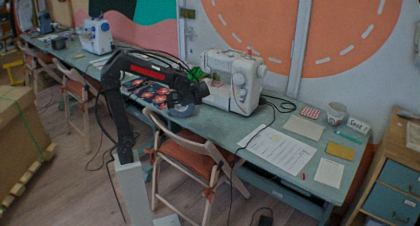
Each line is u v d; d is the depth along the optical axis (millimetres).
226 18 1633
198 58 1946
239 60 1219
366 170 1368
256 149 1108
